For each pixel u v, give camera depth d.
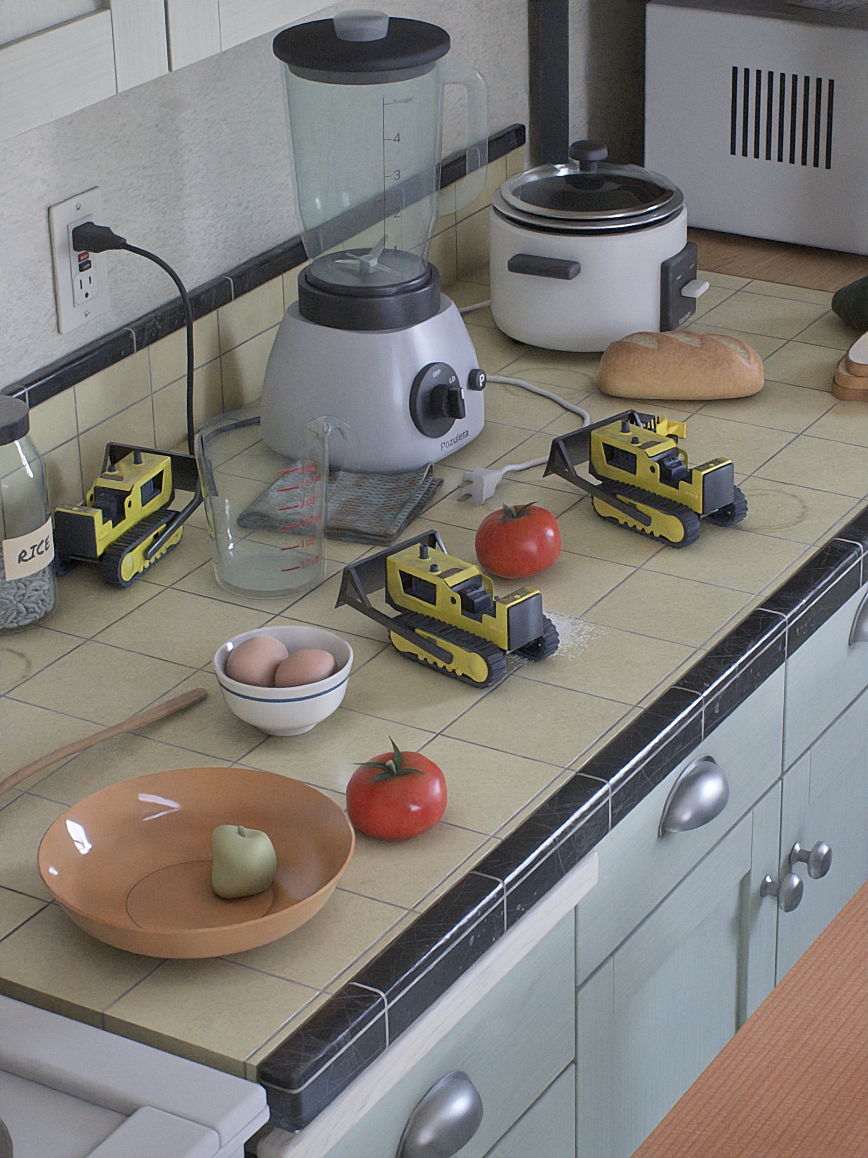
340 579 2.313
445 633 2.142
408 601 2.189
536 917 1.968
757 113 3.007
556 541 2.292
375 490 2.454
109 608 2.272
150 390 2.523
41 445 2.399
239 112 2.579
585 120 3.181
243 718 2.054
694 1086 1.796
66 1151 1.647
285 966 1.797
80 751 2.058
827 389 2.672
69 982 1.785
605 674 2.153
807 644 2.385
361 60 2.346
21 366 2.375
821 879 2.564
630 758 2.032
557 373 2.722
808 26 2.939
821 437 2.566
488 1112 2.018
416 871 1.899
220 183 2.576
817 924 2.580
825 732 2.473
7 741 2.074
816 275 2.992
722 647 2.187
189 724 2.092
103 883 1.867
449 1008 1.877
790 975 1.908
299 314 2.502
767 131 3.010
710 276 2.966
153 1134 1.638
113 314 2.473
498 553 2.279
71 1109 1.684
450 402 2.475
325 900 1.813
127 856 1.896
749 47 2.983
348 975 1.787
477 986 1.907
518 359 2.757
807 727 2.427
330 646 2.101
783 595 2.268
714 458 2.527
